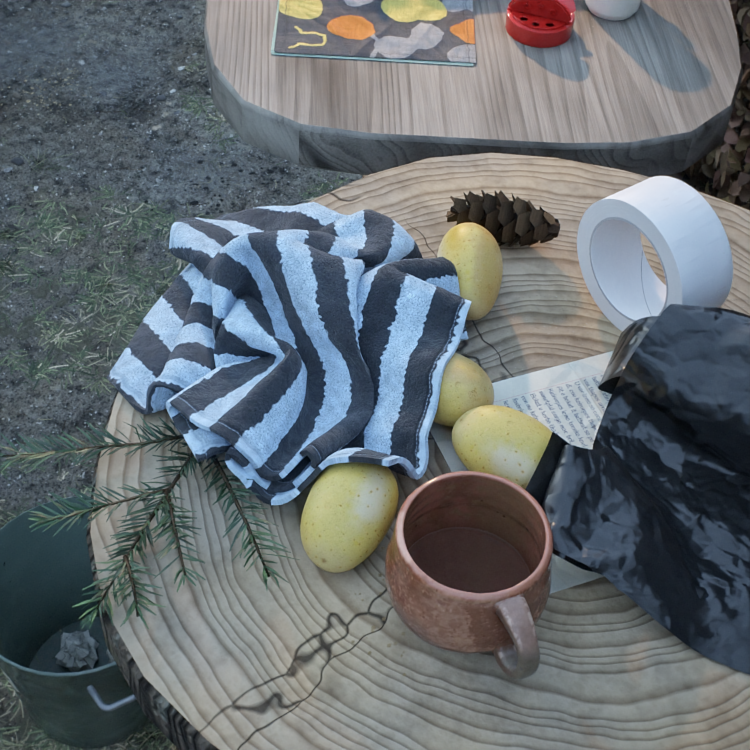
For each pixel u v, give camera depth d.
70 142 2.688
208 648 0.745
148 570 0.779
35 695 1.657
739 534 0.811
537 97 1.187
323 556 0.762
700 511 0.823
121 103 2.785
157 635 0.749
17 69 2.850
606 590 0.784
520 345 0.919
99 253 2.468
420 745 0.711
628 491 0.788
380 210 1.010
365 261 0.902
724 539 0.809
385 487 0.775
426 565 0.780
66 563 1.833
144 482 0.797
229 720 0.716
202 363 0.858
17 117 2.736
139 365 0.880
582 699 0.734
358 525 0.760
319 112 1.156
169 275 2.436
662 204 0.865
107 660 1.881
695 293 0.864
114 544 0.774
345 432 0.815
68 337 2.317
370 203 1.015
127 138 2.706
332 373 0.865
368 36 1.236
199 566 0.782
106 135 2.709
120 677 1.635
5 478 2.101
